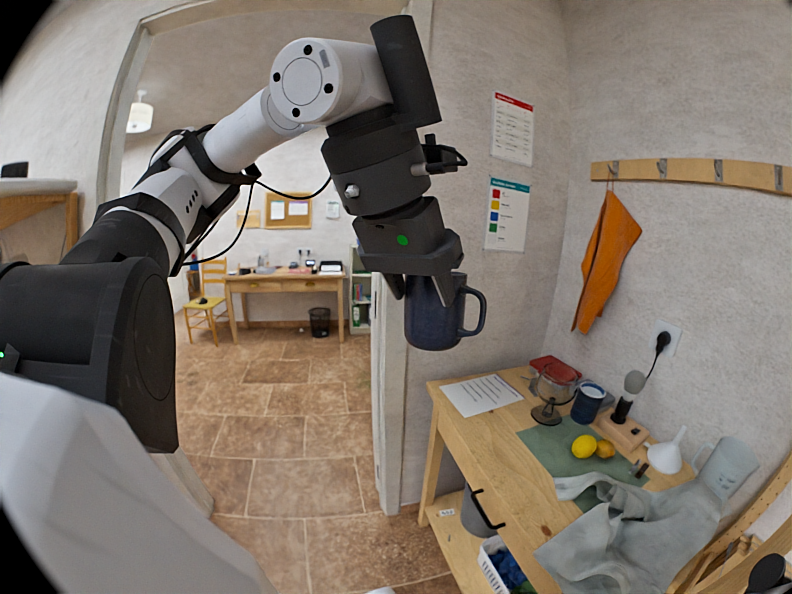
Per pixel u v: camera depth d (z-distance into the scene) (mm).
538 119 700
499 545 656
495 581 500
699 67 247
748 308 280
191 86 1176
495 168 706
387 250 268
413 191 215
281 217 2660
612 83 529
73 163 250
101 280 68
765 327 235
